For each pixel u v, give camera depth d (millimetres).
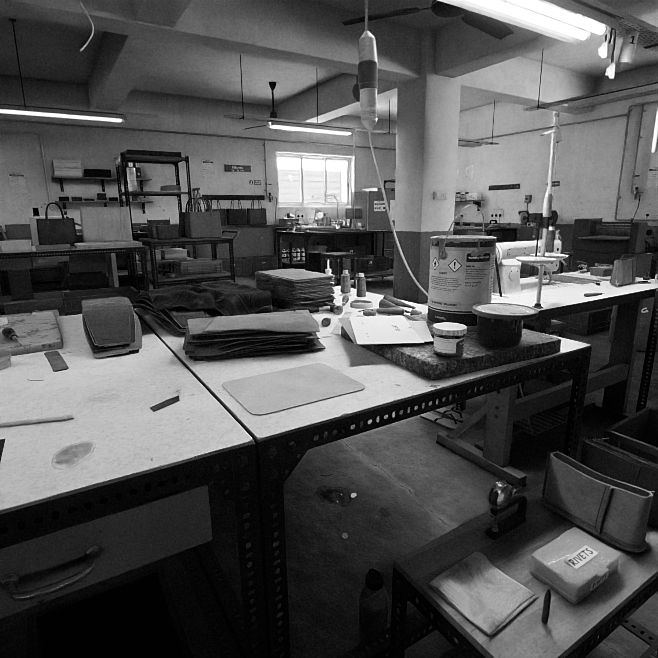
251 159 8363
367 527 1633
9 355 1057
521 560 855
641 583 796
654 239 6375
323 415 791
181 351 1170
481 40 4452
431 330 1214
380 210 6672
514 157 8082
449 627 747
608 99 4459
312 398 857
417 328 1207
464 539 913
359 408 818
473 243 1174
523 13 1664
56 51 5407
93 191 7138
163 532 659
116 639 1130
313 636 1210
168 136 7547
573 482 952
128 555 637
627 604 776
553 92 6268
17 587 568
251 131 8257
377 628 1095
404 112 5334
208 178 8027
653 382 2974
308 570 1437
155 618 1176
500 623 717
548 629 711
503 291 1938
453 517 1681
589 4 1722
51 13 3325
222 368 1038
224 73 6385
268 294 1575
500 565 844
